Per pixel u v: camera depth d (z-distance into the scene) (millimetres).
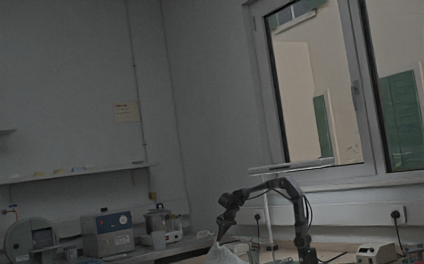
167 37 4104
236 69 3388
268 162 3236
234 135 3460
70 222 3460
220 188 3643
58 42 3640
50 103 3547
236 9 3341
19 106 3431
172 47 4050
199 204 3890
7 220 3290
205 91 3711
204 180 3808
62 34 3664
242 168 3413
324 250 2821
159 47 4086
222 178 3614
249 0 3237
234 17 3365
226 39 3455
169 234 3449
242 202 2655
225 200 2680
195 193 3926
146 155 3869
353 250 2651
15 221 3045
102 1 3871
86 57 3738
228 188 3563
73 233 3461
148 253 3146
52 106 3552
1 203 3285
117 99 3825
